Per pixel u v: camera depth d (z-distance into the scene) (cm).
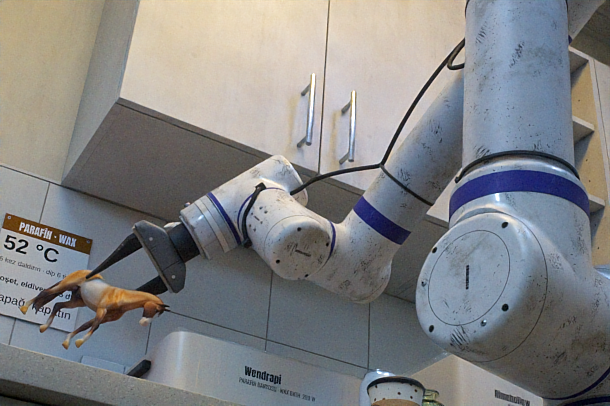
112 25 189.7
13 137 183.3
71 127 191.3
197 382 137.7
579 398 102.0
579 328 95.3
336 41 194.7
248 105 173.6
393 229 144.2
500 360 94.7
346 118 185.6
